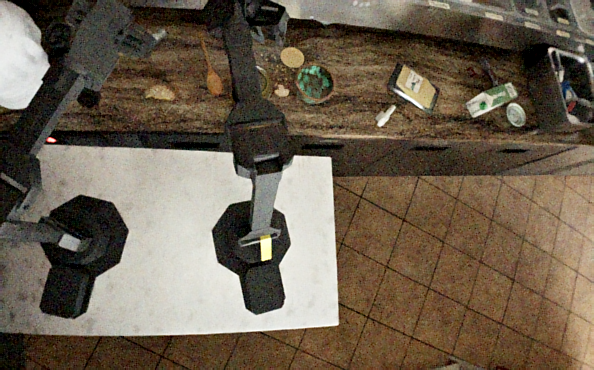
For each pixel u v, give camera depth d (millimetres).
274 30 668
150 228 849
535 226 2258
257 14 658
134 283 811
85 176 838
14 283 740
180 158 906
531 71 1290
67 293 722
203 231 878
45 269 766
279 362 1675
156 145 1115
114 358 1501
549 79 1206
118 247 812
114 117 904
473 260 2073
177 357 1570
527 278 2146
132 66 948
